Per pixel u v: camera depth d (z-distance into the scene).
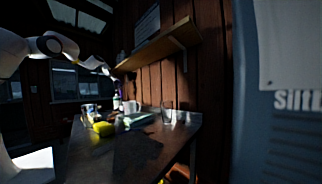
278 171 0.108
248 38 0.124
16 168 0.247
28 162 0.296
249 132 0.136
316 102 0.081
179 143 0.303
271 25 0.100
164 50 0.537
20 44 0.256
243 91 0.139
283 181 0.103
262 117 0.123
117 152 0.249
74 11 1.363
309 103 0.085
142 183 0.162
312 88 0.081
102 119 0.630
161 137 0.350
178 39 0.423
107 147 0.275
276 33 0.098
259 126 0.126
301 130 0.089
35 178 0.234
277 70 0.104
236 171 0.151
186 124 0.484
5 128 1.897
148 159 0.230
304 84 0.086
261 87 0.120
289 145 0.098
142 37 0.813
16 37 0.246
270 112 0.115
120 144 0.287
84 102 2.159
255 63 0.123
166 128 0.440
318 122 0.081
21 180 0.224
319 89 0.078
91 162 0.215
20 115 2.109
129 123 0.452
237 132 0.151
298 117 0.091
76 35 1.935
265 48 0.110
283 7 0.088
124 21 1.066
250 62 0.127
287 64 0.096
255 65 0.123
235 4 0.129
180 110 0.567
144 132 0.400
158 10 0.640
